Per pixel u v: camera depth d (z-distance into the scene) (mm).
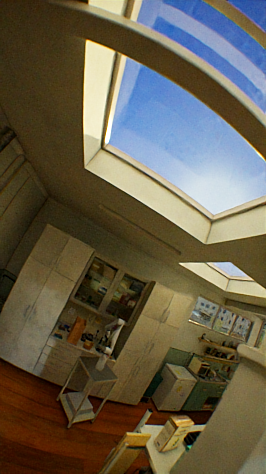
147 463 1015
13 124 950
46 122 818
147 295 2441
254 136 360
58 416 1278
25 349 1717
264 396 201
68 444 973
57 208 2665
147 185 1325
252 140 374
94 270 2421
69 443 990
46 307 1913
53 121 790
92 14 210
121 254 2897
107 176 1232
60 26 246
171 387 2230
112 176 1244
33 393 1420
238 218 1143
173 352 2914
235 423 205
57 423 1175
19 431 855
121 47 283
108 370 1710
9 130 999
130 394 2030
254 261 1203
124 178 1272
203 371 2658
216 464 163
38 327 1832
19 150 1308
